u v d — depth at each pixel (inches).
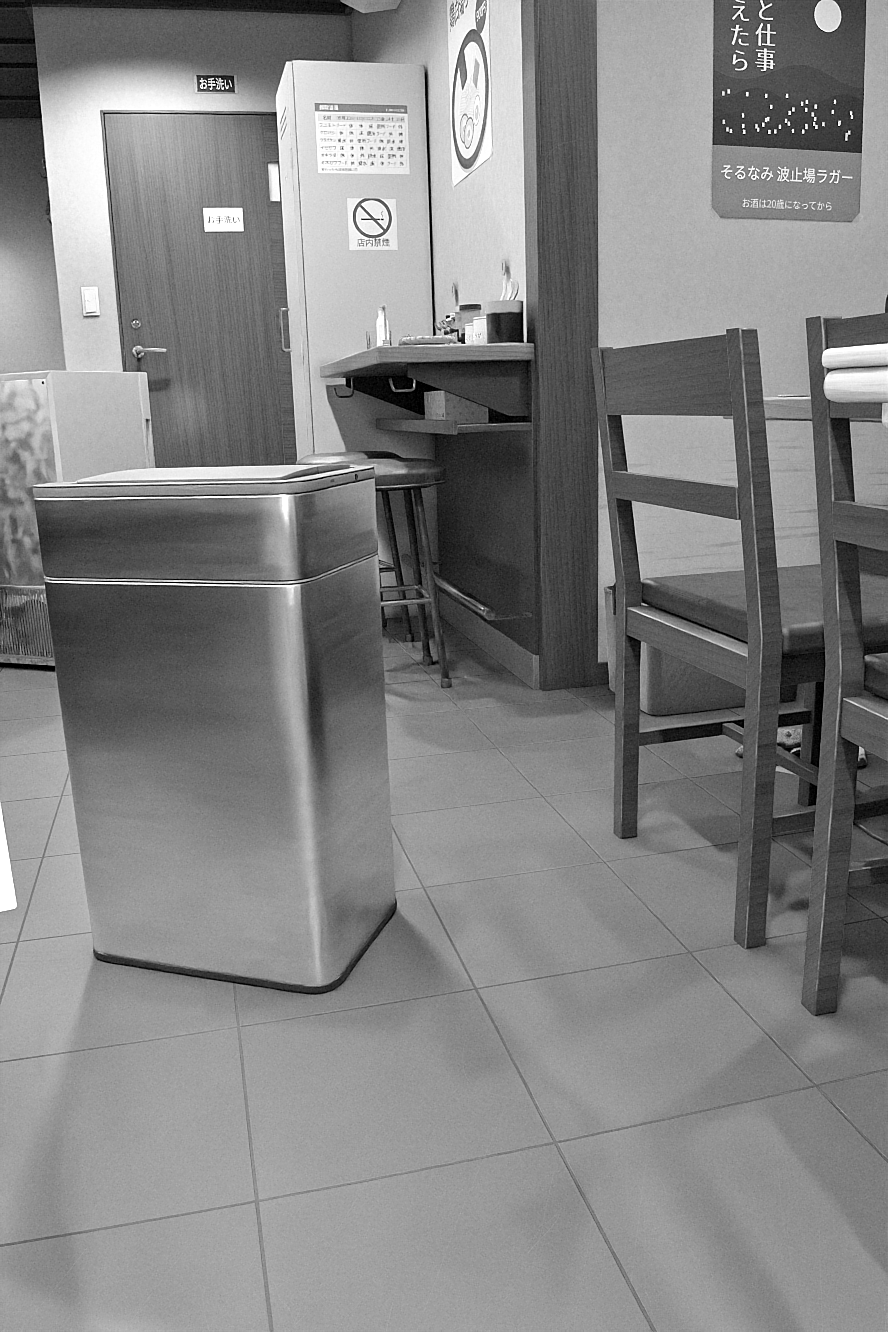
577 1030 47.72
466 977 52.55
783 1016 48.08
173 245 173.34
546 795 76.59
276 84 171.12
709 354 48.88
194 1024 49.10
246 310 178.76
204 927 52.28
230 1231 36.28
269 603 46.48
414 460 103.22
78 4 159.98
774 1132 40.35
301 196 126.16
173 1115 42.60
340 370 114.26
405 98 126.23
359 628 52.49
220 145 171.25
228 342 179.33
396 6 138.13
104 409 117.58
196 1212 37.21
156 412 179.25
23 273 234.34
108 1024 49.23
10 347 237.50
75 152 166.30
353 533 51.13
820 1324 31.48
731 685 95.36
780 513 106.16
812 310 101.64
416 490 102.82
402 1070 45.23
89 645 49.98
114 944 54.40
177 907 52.47
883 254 102.04
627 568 63.87
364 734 53.83
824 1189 37.19
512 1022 48.54
